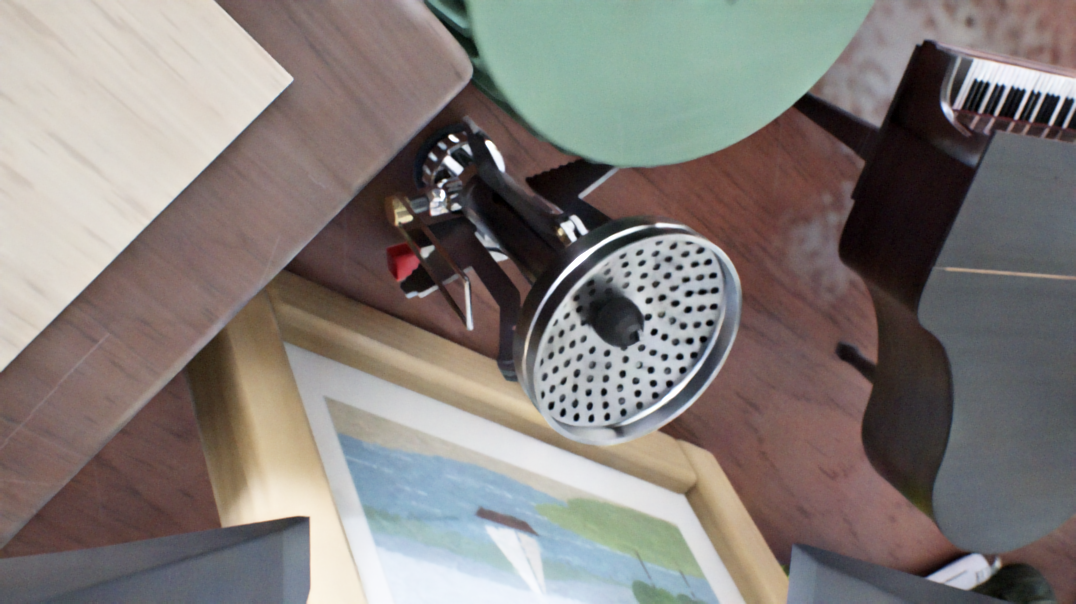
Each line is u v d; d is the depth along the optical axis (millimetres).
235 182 207
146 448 327
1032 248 322
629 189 362
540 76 233
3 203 190
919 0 379
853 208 329
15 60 181
